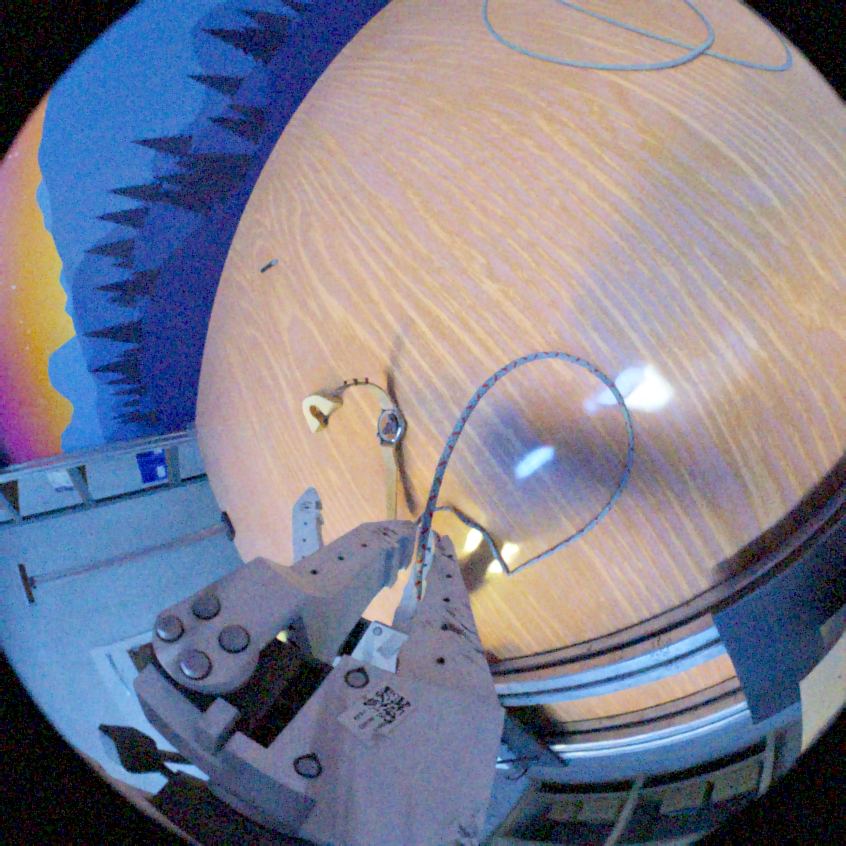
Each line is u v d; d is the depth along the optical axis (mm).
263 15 99
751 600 68
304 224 263
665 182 99
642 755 680
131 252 264
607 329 133
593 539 148
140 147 156
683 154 88
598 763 840
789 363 79
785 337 79
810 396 72
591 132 113
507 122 138
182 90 134
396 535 96
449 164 166
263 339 331
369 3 148
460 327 179
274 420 334
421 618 63
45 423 256
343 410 251
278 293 300
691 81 63
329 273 244
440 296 184
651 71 75
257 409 362
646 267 117
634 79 84
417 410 206
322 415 271
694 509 115
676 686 110
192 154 228
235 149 269
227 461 492
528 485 167
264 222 319
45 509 587
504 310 162
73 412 321
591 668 122
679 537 119
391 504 212
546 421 157
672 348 116
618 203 117
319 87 242
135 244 261
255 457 391
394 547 89
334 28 172
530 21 98
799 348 74
